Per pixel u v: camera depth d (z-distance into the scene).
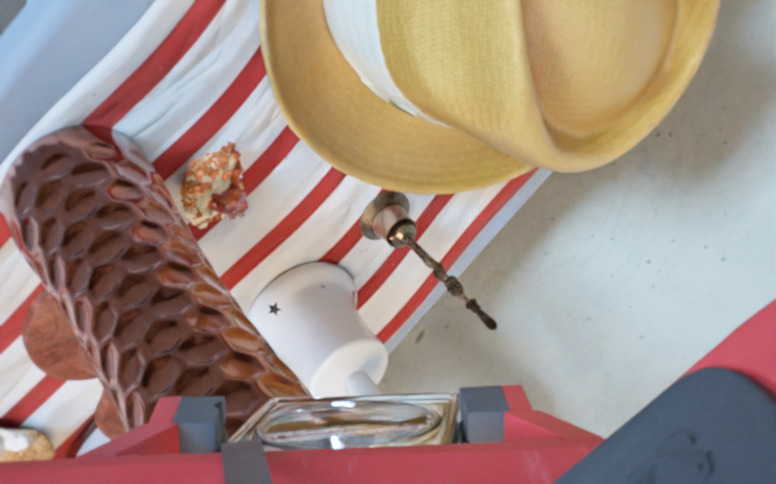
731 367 0.071
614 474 0.070
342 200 0.588
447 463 0.175
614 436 0.073
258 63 0.502
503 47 0.431
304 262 0.600
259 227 0.565
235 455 0.175
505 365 0.760
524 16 0.450
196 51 0.479
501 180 0.618
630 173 0.763
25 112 0.451
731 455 0.062
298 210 0.574
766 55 0.737
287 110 0.504
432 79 0.466
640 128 0.528
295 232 0.582
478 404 0.221
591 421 0.705
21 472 0.175
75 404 0.567
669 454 0.066
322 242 0.599
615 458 0.071
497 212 0.671
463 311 0.801
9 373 0.529
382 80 0.506
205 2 0.466
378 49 0.481
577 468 0.073
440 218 0.644
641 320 0.713
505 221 0.684
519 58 0.432
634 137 0.527
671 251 0.720
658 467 0.067
